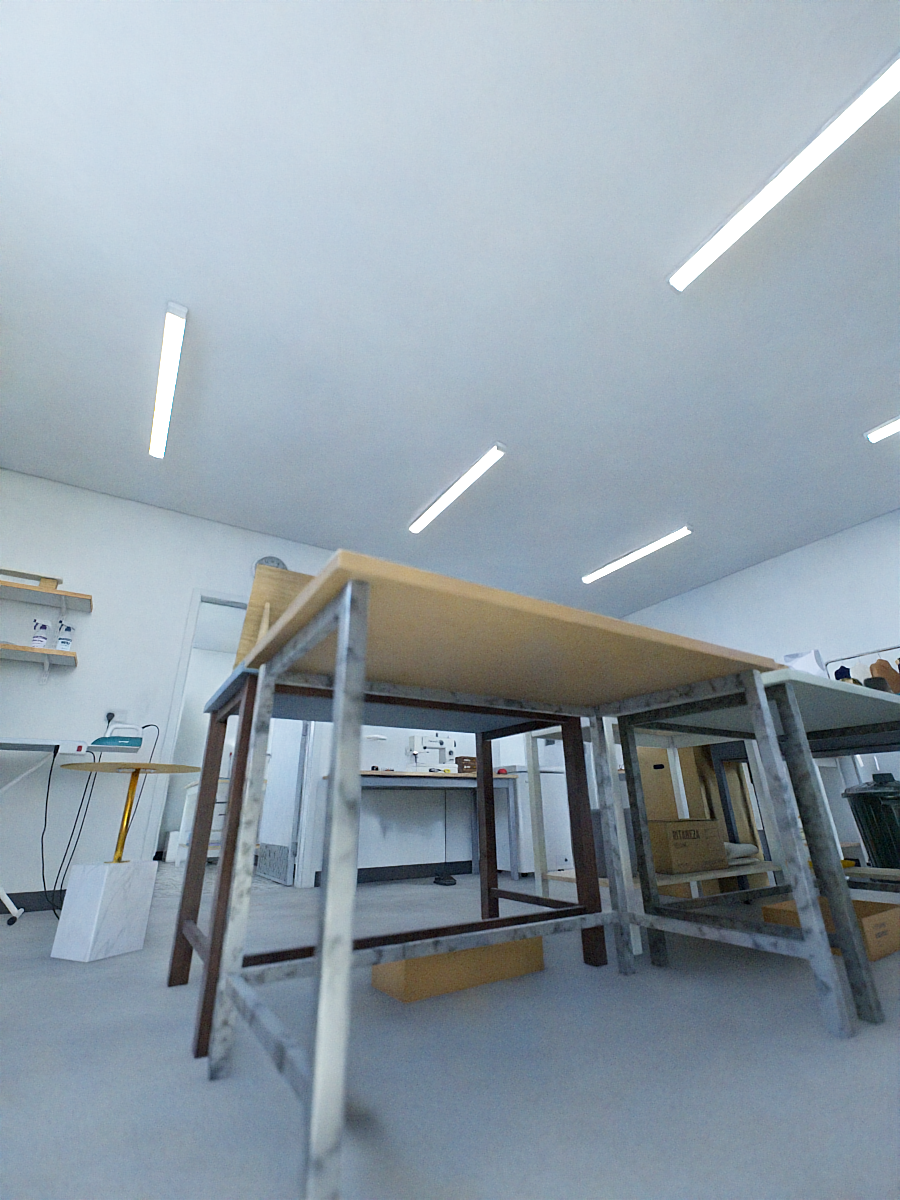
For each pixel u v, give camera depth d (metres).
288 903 2.976
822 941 1.180
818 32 1.591
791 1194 0.669
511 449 3.394
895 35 1.600
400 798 4.203
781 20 1.566
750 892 2.007
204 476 3.611
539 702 1.756
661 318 2.508
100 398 2.927
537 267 2.263
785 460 3.547
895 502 4.059
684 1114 0.848
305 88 1.695
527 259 2.230
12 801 2.958
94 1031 1.221
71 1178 0.721
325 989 0.626
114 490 3.747
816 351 2.704
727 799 2.896
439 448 3.374
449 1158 0.750
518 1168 0.726
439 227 2.103
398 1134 0.808
